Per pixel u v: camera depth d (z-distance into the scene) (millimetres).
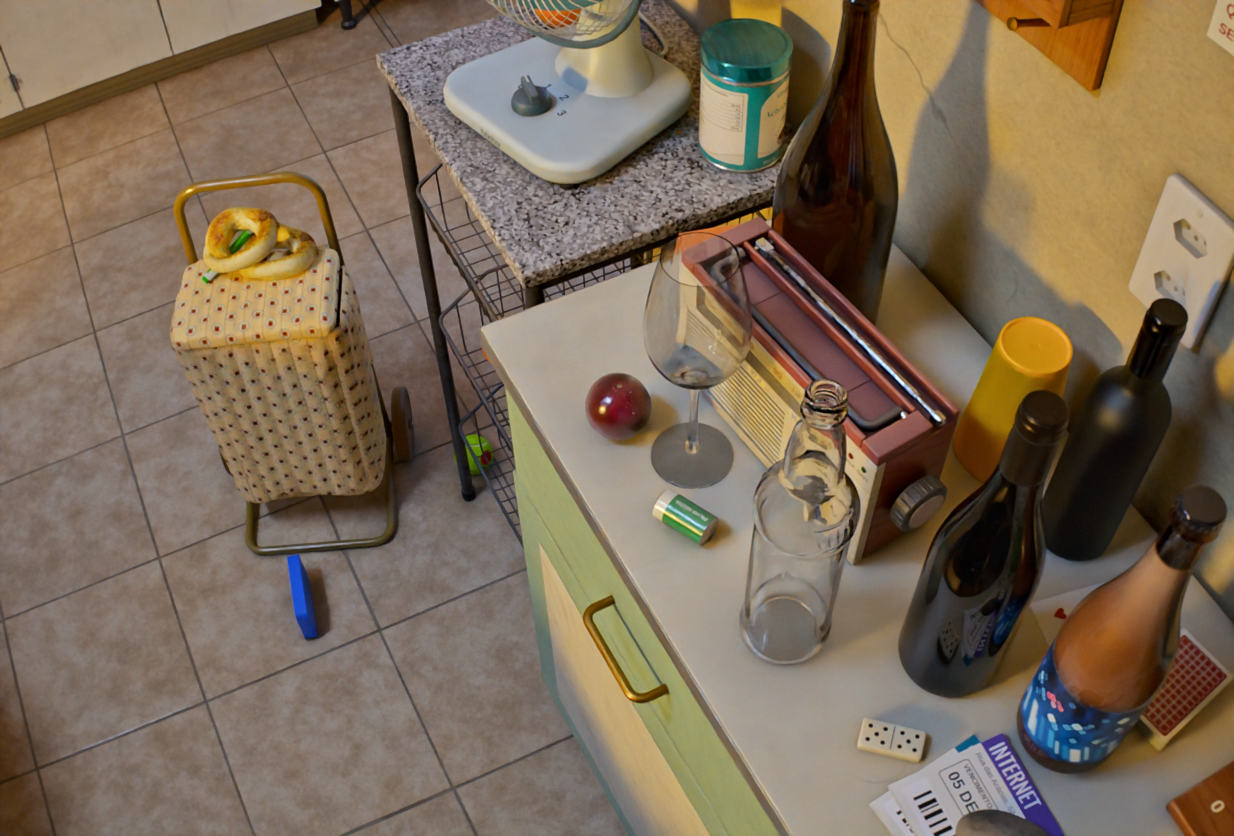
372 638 1908
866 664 912
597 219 1210
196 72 2933
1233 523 892
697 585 963
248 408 1778
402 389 2080
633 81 1288
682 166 1260
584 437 1062
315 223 2542
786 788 851
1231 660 894
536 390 1097
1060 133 927
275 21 2964
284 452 1864
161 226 2558
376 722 1814
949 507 1002
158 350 2322
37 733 1797
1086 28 837
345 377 1772
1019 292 1058
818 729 880
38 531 2050
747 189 1234
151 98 2871
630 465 1041
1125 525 983
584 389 1096
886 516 937
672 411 1077
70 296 2431
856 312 948
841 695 897
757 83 1164
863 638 927
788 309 969
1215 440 883
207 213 2578
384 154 2681
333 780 1752
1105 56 839
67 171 2703
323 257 1748
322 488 1938
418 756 1777
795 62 1265
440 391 2234
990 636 813
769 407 982
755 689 903
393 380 2254
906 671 898
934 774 847
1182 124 799
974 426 997
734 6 1337
